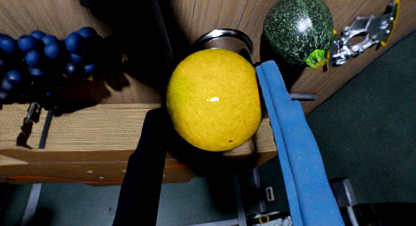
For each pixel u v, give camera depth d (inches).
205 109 3.99
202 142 4.40
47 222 26.87
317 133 22.72
